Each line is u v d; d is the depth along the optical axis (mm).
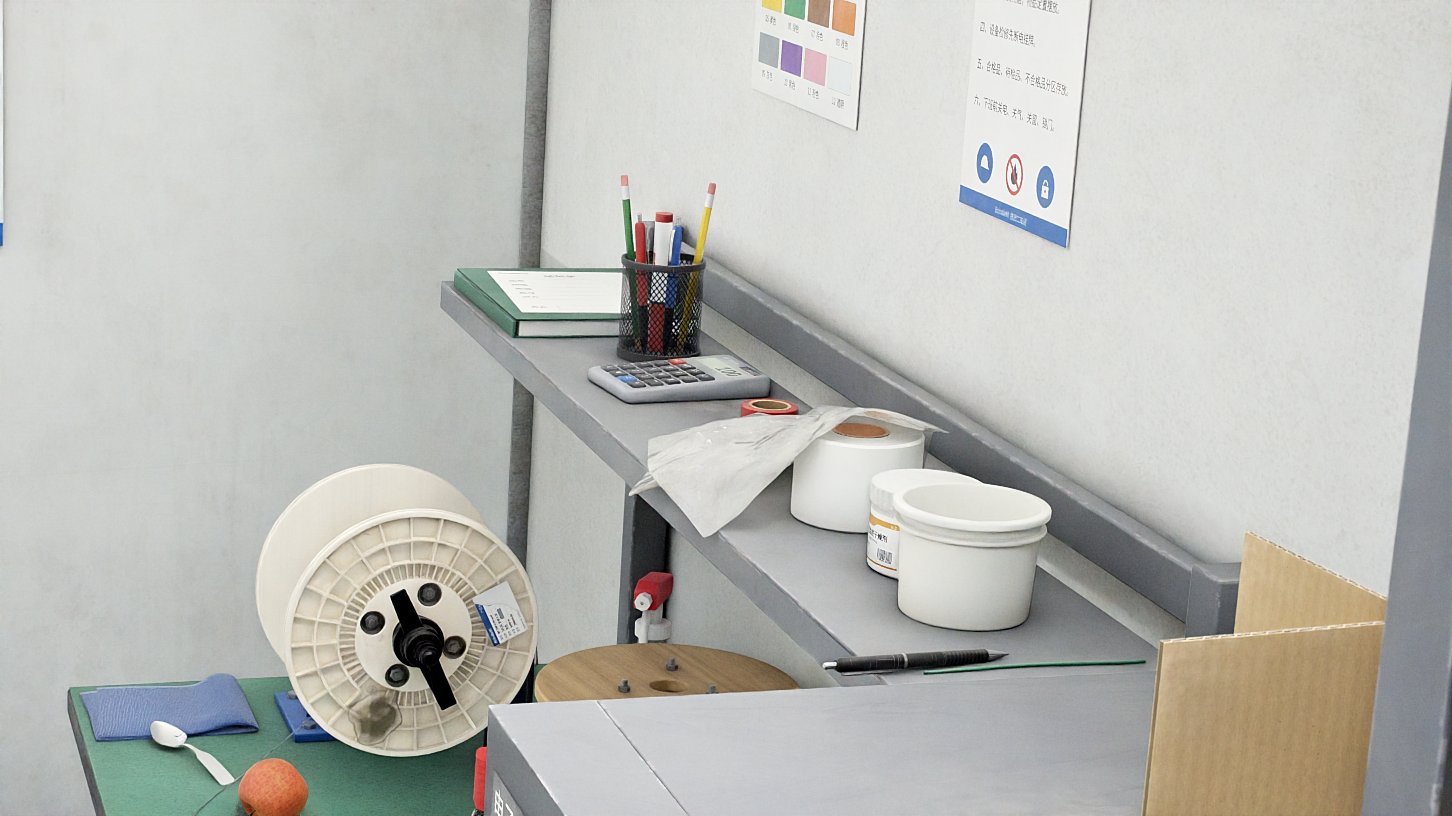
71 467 3469
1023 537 1872
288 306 3507
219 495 3538
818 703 1569
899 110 2415
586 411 2431
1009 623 1888
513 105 3536
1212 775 1129
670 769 1453
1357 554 1717
